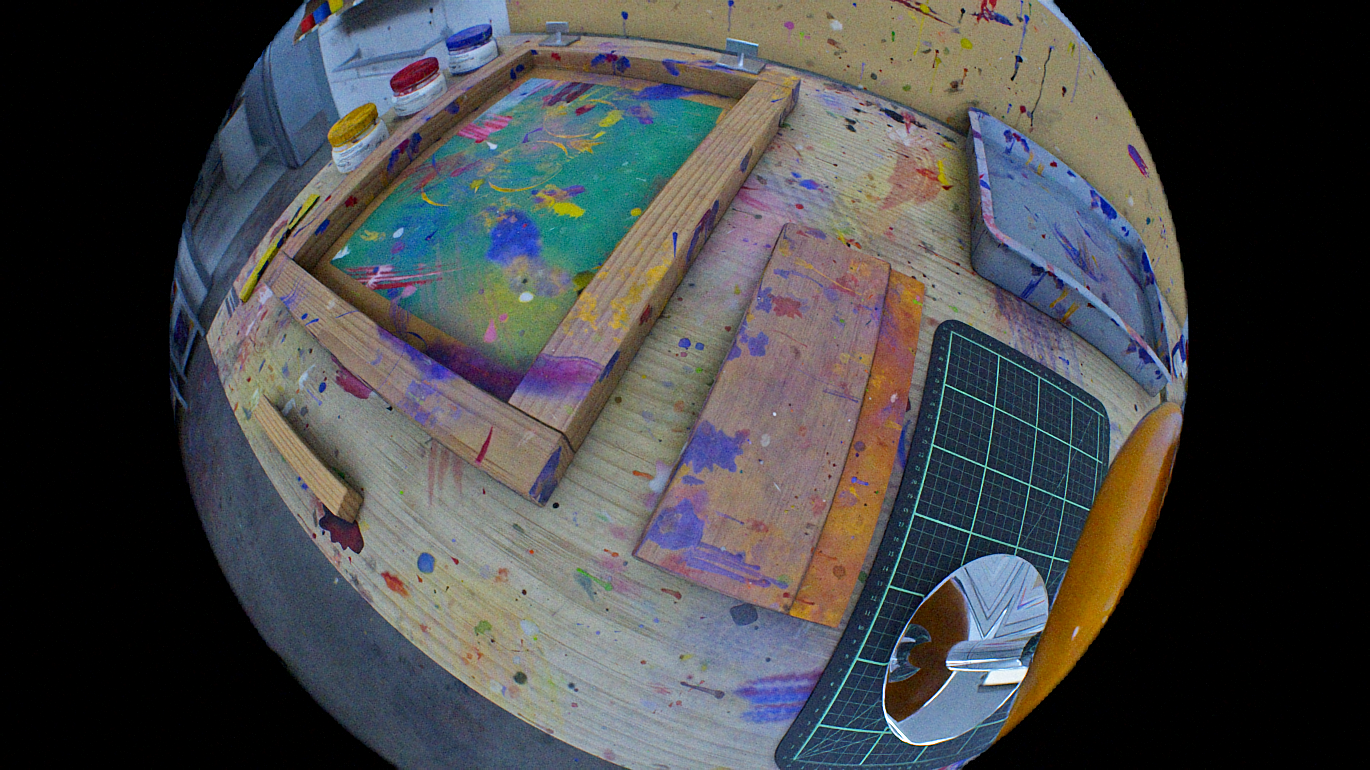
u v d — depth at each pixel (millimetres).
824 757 170
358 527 247
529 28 653
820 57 523
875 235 382
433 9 653
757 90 441
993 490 259
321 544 234
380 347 277
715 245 371
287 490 252
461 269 357
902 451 282
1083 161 387
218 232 1885
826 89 527
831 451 262
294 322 338
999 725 140
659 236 323
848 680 202
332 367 313
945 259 371
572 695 202
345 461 272
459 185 416
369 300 343
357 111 430
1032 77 353
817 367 292
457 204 400
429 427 249
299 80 1588
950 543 243
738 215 390
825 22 472
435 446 283
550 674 209
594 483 274
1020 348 322
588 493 271
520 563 246
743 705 200
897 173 433
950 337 324
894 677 193
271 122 1701
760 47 551
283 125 1696
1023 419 286
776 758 174
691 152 431
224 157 1756
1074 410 286
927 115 516
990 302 347
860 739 175
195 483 885
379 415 293
